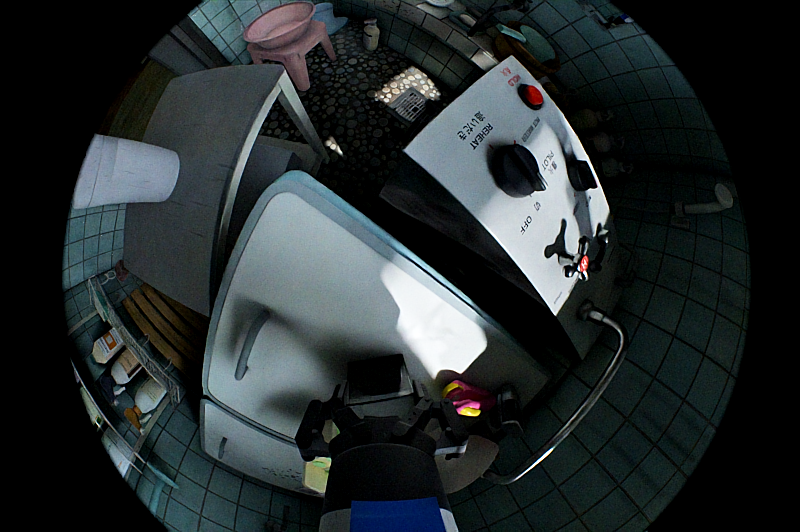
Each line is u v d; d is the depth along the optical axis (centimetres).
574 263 19.1
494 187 17.6
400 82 63.3
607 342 32.6
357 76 58.4
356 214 21.4
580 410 18.1
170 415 24.7
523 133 16.4
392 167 75.5
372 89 62.4
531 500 22.0
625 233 38.0
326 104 60.7
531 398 40.2
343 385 19.5
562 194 19.6
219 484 21.0
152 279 17.7
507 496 26.9
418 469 8.0
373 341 25.0
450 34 31.1
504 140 16.3
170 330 43.8
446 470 26.0
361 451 8.8
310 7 18.3
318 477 17.3
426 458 9.3
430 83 65.4
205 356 19.8
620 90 18.4
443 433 13.7
